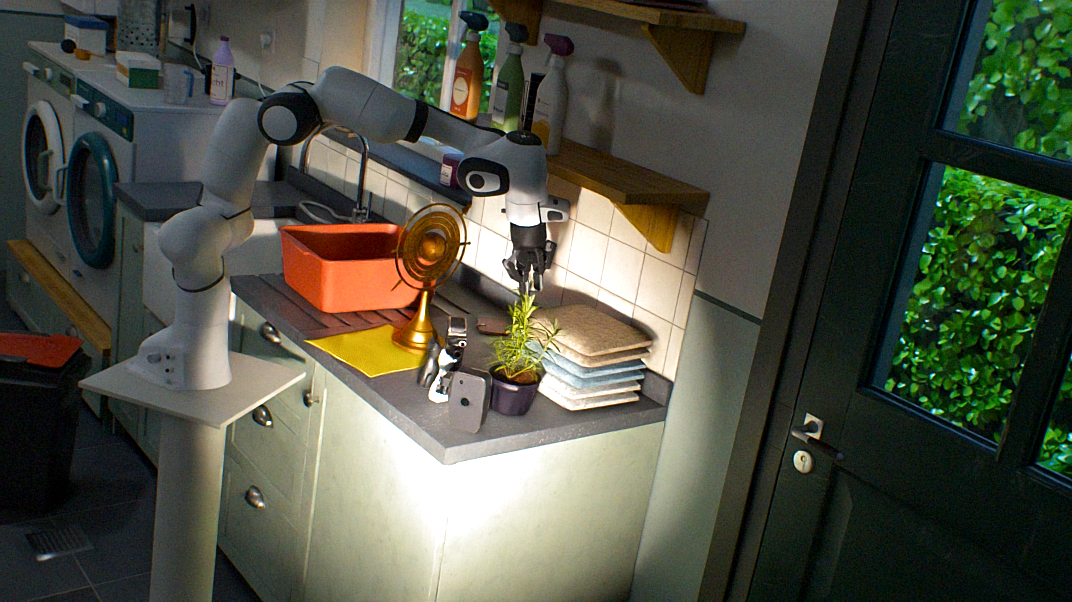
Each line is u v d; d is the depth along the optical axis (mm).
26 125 4483
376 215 3569
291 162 4044
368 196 3616
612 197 2327
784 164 2294
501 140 2177
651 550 2690
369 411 2470
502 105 2658
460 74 2778
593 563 2629
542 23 2872
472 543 2350
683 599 2616
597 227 2751
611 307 2730
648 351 2555
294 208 3749
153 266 3398
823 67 2184
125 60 3933
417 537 2361
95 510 3472
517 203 2207
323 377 2630
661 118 2561
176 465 2418
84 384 2308
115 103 3767
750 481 2407
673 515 2622
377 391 2417
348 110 2155
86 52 4293
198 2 4592
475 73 2758
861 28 2112
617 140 2682
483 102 7027
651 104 2583
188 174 3844
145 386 2339
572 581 2603
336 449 2621
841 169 2186
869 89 2125
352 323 2784
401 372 2538
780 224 2313
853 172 2167
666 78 2540
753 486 2418
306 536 2758
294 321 2734
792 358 2313
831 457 2168
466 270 3190
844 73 2147
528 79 2934
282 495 2857
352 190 3696
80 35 4412
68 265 4334
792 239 2271
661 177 2519
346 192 3729
